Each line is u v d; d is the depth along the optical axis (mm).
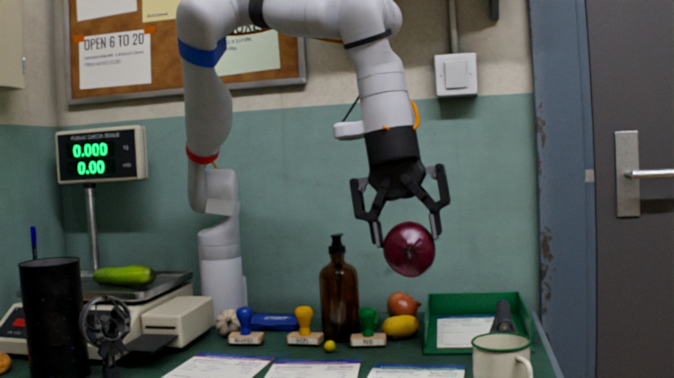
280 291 1442
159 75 1460
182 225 1482
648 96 1256
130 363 1078
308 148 1408
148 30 1458
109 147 1396
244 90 1431
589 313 1292
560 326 1299
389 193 887
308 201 1416
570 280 1289
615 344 1298
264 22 1004
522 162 1316
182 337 1122
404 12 1347
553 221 1290
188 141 1216
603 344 1304
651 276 1275
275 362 1054
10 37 1257
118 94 1479
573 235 1283
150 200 1495
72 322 969
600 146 1283
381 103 862
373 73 866
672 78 1243
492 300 1283
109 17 1479
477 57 1322
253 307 1458
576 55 1260
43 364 948
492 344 879
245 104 1432
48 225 1484
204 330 1218
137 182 1500
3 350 1110
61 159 1425
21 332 1122
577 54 1260
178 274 1385
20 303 1205
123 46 1475
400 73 876
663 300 1272
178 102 1466
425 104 1350
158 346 1046
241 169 1443
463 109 1334
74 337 971
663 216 1263
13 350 1105
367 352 1092
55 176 1520
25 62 1412
